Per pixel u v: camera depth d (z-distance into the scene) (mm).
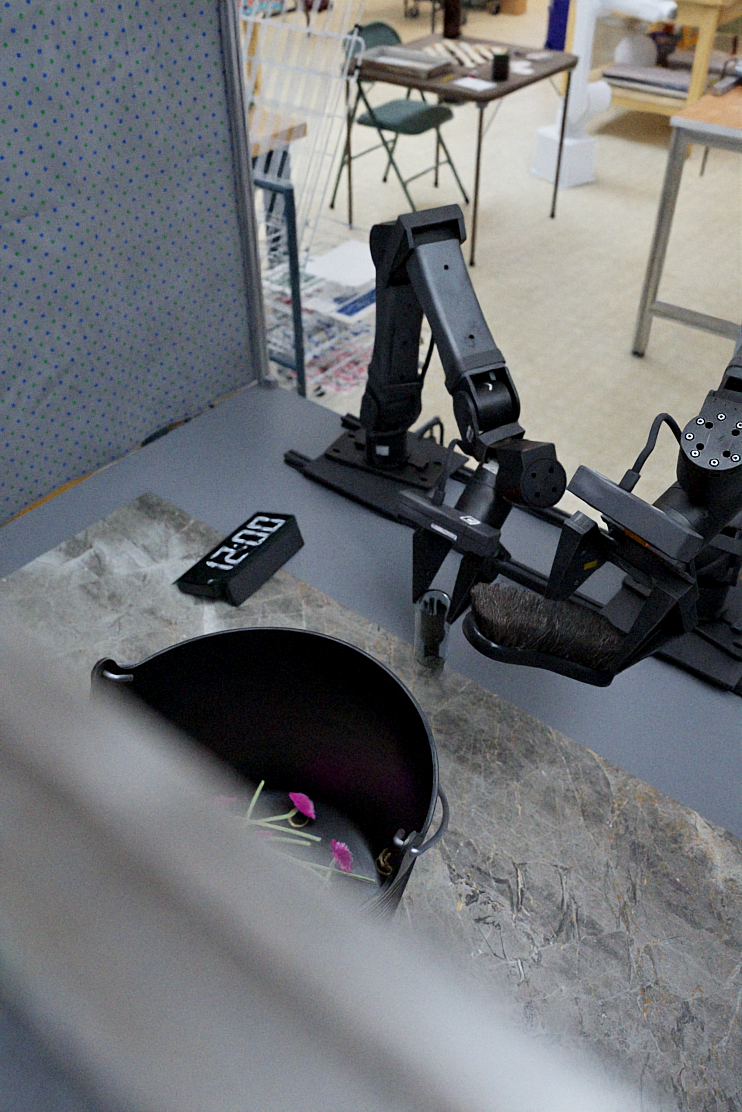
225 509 1448
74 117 1241
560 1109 57
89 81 1241
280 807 1039
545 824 1025
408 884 973
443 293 1118
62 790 80
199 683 954
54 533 1407
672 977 899
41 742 79
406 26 7670
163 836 72
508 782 1067
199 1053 60
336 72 6641
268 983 68
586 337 3709
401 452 1455
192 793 75
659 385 3433
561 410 3311
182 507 1453
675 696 1161
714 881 973
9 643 87
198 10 1321
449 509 1069
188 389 1613
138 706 921
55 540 1395
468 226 4552
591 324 3790
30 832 73
